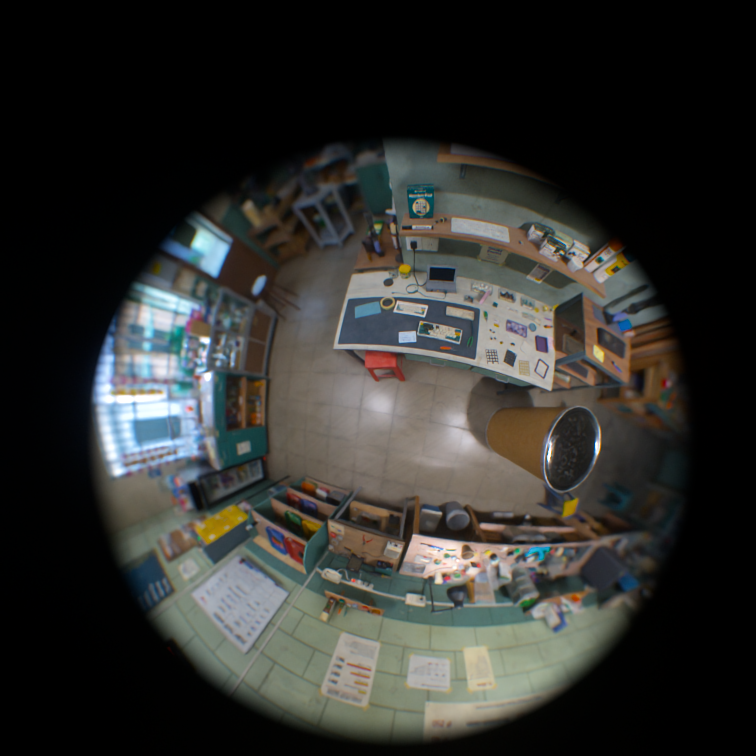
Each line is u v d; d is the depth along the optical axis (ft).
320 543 3.975
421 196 0.631
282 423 6.475
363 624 2.293
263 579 2.572
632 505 3.388
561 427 1.931
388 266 2.282
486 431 4.898
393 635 2.106
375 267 2.335
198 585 1.430
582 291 1.012
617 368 1.152
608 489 3.588
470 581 3.406
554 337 1.948
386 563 3.810
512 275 1.570
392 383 5.219
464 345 2.447
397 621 2.471
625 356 1.025
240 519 3.454
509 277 1.645
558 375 2.782
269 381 6.128
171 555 1.438
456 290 2.195
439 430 5.261
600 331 1.086
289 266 4.644
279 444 6.773
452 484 5.568
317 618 2.175
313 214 3.002
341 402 5.703
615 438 3.455
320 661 1.261
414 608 2.859
